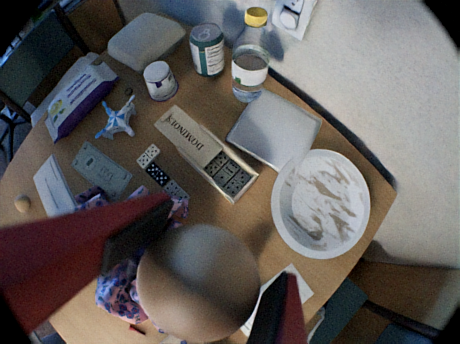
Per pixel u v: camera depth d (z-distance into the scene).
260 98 0.469
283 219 0.403
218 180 0.413
